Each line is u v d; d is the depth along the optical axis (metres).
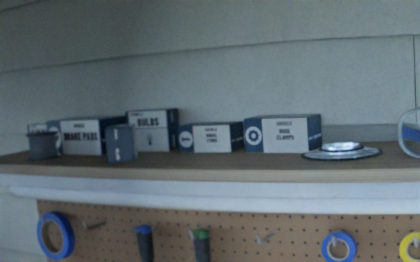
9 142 1.026
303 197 0.698
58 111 0.994
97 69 0.981
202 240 0.871
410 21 0.909
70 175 0.706
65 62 0.978
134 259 0.946
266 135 0.822
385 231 0.891
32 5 0.986
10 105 1.011
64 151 0.843
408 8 0.909
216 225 0.919
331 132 0.949
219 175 0.680
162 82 0.966
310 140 0.821
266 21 0.932
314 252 0.906
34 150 0.766
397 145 0.868
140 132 0.863
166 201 0.740
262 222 0.910
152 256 0.895
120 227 0.942
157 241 0.936
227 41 0.939
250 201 0.725
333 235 0.853
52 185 0.740
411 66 0.922
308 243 0.906
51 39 0.981
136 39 0.958
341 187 0.692
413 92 0.923
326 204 0.716
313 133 0.836
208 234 0.886
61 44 0.978
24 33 0.990
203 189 0.711
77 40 0.973
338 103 0.935
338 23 0.920
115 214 0.940
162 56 0.965
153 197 0.740
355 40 0.930
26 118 1.005
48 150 0.783
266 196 0.703
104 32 0.966
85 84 0.985
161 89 0.967
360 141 0.945
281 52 0.942
